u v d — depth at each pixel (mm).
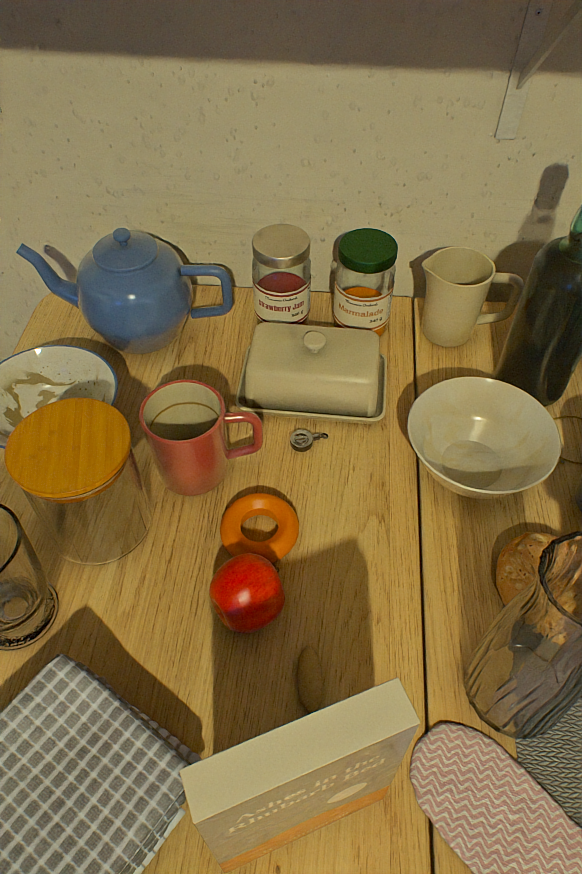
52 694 502
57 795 468
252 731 555
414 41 686
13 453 570
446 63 699
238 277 935
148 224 882
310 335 735
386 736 365
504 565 618
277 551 634
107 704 511
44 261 788
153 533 671
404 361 820
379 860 500
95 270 756
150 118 772
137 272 749
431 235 856
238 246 895
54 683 506
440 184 802
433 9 663
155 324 773
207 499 696
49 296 896
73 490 547
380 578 640
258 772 354
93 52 723
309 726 368
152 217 873
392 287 800
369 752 376
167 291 762
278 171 807
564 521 680
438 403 719
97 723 504
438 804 517
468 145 763
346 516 683
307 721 370
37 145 811
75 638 604
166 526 676
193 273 774
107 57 725
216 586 571
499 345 838
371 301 784
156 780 478
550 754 543
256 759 358
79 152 813
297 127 764
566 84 705
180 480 671
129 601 626
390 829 512
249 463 724
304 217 852
